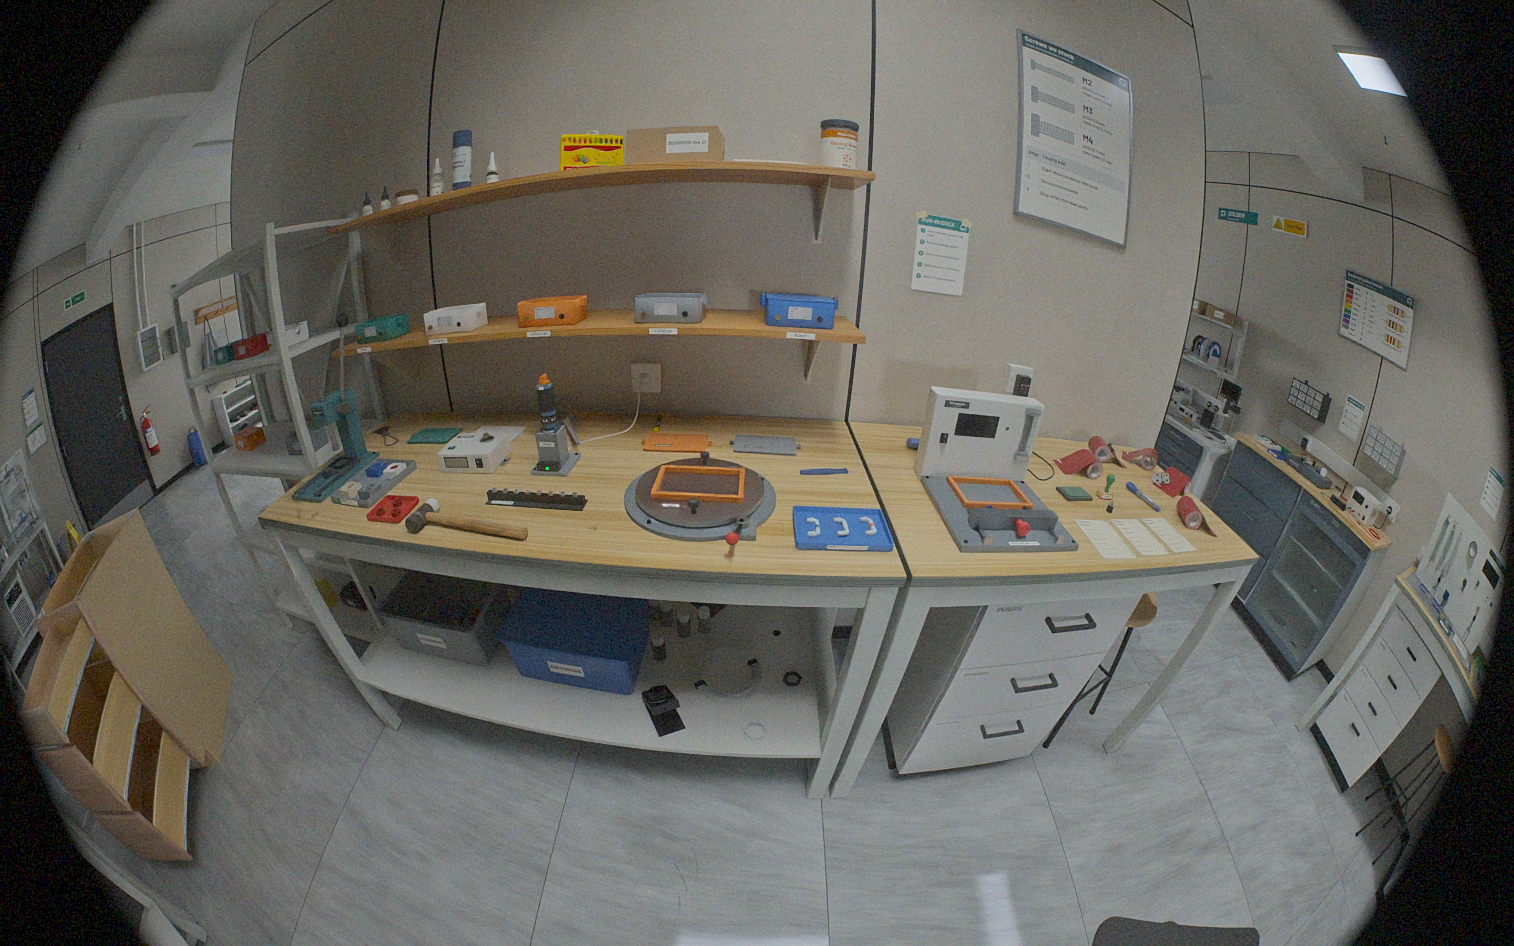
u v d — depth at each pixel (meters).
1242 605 1.630
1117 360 1.200
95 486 1.206
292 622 1.480
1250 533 1.605
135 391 1.714
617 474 1.011
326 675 1.301
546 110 0.927
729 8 0.791
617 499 0.921
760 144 0.991
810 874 0.965
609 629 1.157
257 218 0.945
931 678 1.058
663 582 0.775
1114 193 0.936
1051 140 0.894
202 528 1.903
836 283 1.163
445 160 0.971
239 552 1.796
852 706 0.928
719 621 1.445
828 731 0.991
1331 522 1.002
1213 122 1.301
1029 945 0.660
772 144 0.990
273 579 1.684
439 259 1.120
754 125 0.965
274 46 0.552
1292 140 0.674
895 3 0.752
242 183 0.849
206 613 1.317
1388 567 0.681
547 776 1.181
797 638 1.390
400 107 0.859
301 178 0.911
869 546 0.792
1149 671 1.463
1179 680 1.379
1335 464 1.164
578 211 1.076
